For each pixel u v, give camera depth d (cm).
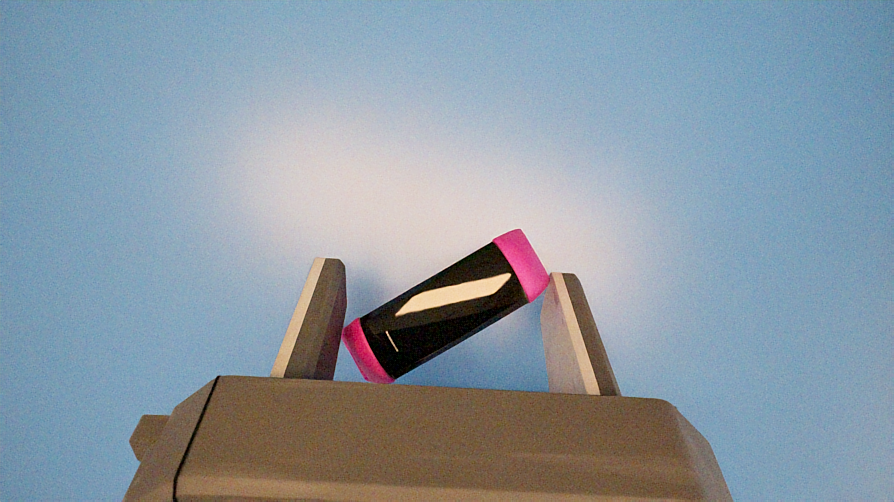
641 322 20.6
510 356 20.7
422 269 20.8
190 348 20.9
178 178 21.1
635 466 10.2
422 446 10.2
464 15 21.0
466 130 20.9
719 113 20.7
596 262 20.7
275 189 21.0
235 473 9.5
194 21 21.2
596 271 20.7
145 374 21.0
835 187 20.5
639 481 9.9
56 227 21.2
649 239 20.7
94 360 21.0
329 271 16.4
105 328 21.0
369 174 20.9
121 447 20.9
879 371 20.4
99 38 21.3
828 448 20.3
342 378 20.8
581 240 20.7
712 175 20.7
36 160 21.3
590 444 10.5
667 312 20.6
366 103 21.0
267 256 21.0
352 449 10.0
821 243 20.5
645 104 20.8
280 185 21.0
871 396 20.3
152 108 21.2
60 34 21.3
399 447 10.1
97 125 21.2
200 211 21.1
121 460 20.9
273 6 21.2
